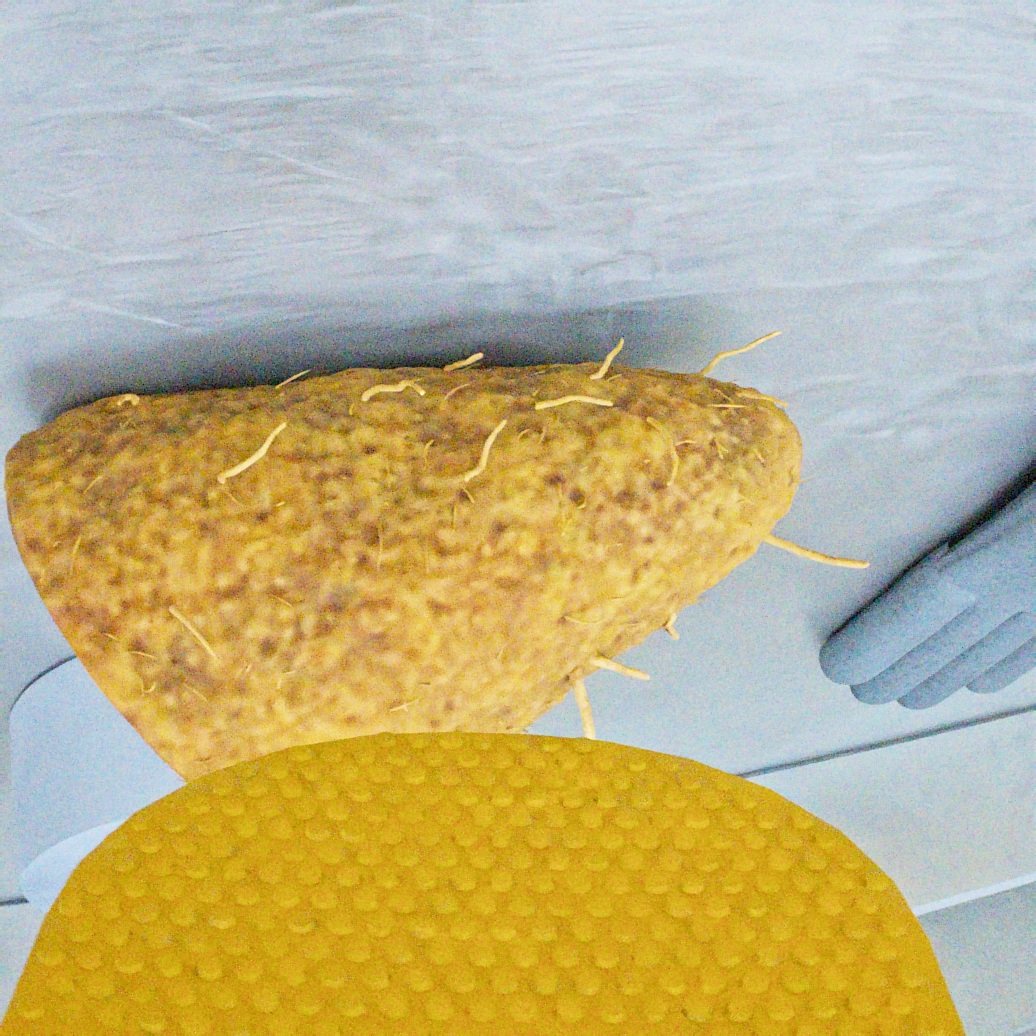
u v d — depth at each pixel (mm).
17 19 165
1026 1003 505
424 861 150
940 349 283
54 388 234
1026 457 335
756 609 379
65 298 215
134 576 211
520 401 234
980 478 340
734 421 241
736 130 214
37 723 320
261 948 134
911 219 243
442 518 221
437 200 215
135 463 218
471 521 222
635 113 207
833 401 293
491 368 246
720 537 243
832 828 158
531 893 145
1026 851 493
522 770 168
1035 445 331
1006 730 519
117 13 169
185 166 196
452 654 221
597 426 232
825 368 281
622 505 229
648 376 245
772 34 197
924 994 130
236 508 214
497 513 223
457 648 221
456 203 216
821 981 132
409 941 137
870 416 301
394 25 182
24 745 324
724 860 152
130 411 227
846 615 398
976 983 510
